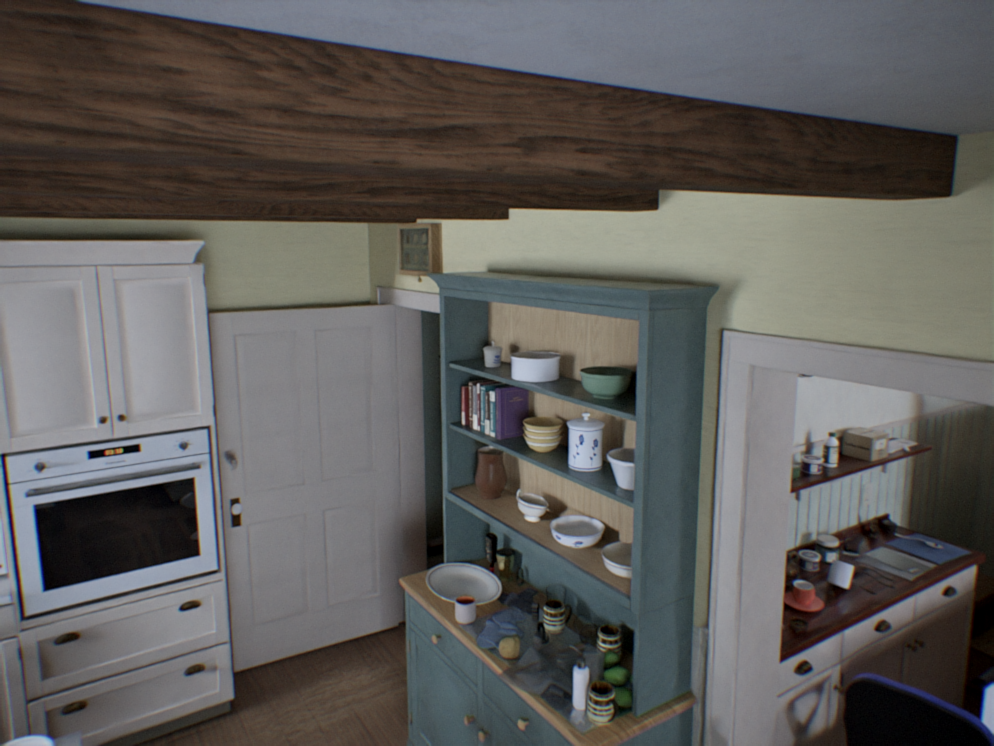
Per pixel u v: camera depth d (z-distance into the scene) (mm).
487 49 824
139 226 3570
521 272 2947
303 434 3915
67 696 3125
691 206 2167
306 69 776
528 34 765
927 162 1487
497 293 2627
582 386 2538
